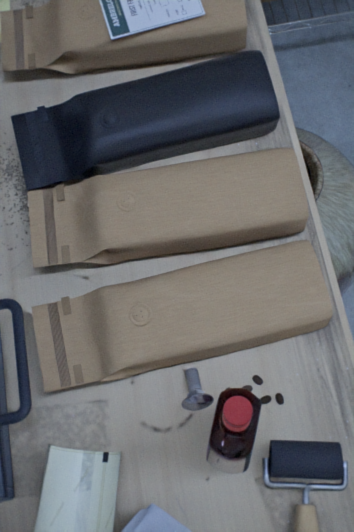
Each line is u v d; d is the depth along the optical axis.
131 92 0.709
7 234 0.723
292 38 1.710
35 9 0.788
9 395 0.663
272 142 0.746
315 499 0.616
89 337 0.644
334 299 0.680
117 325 0.622
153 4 0.742
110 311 0.629
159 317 0.623
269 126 0.724
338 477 0.600
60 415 0.654
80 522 0.619
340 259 1.107
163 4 0.742
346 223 1.107
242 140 0.745
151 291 0.633
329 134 1.609
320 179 1.061
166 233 0.659
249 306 0.622
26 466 0.639
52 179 0.719
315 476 0.601
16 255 0.714
